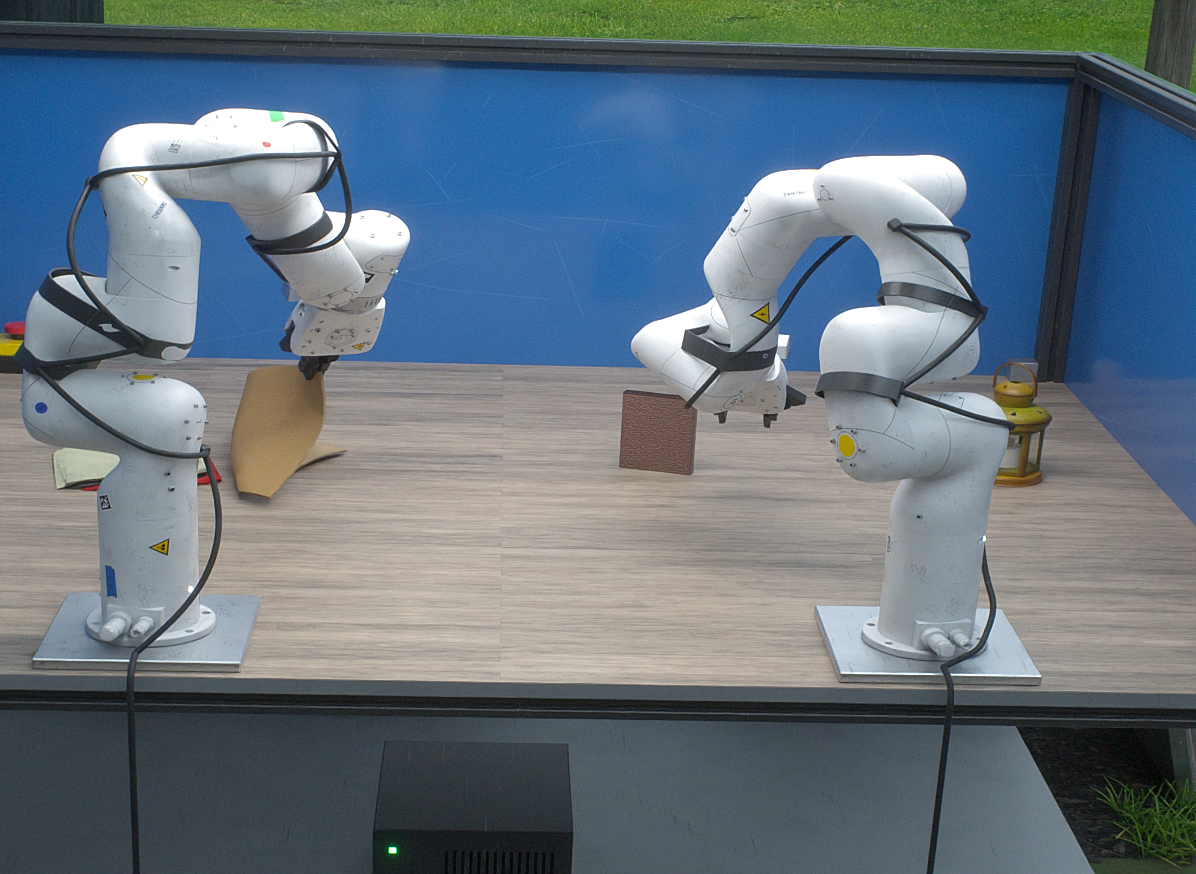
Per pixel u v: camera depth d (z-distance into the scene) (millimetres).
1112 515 2839
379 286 2639
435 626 2392
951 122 3356
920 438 2208
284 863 3127
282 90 3307
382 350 3463
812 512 2812
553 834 2907
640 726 3622
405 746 3147
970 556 2292
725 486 2905
